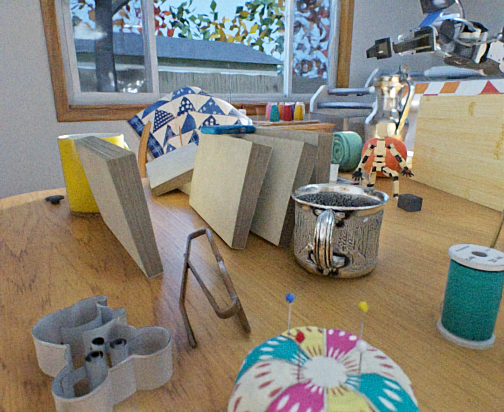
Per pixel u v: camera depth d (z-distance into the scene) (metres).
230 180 0.373
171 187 0.567
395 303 0.264
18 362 0.207
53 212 0.487
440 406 0.175
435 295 0.275
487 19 3.118
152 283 0.296
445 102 0.570
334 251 0.290
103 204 0.373
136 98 2.003
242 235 0.358
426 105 0.618
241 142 0.359
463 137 0.535
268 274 0.309
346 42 2.696
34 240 0.389
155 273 0.306
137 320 0.246
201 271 0.316
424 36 0.752
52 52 1.675
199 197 0.465
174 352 0.214
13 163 1.701
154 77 2.036
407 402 0.122
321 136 0.360
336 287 0.287
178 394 0.184
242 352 0.214
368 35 2.820
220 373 0.198
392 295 0.275
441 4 0.822
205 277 0.305
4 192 1.707
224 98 2.307
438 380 0.192
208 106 1.029
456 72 2.301
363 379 0.129
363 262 0.293
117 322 0.206
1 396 0.183
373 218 0.287
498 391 0.184
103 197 0.350
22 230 0.419
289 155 0.359
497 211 0.478
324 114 2.540
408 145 2.053
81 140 0.391
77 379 0.177
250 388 0.129
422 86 1.927
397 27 2.987
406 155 0.665
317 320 0.244
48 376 0.196
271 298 0.272
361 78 2.885
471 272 0.207
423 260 0.334
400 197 0.492
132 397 0.182
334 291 0.281
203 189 0.452
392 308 0.258
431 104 0.604
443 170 0.582
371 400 0.119
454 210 0.483
